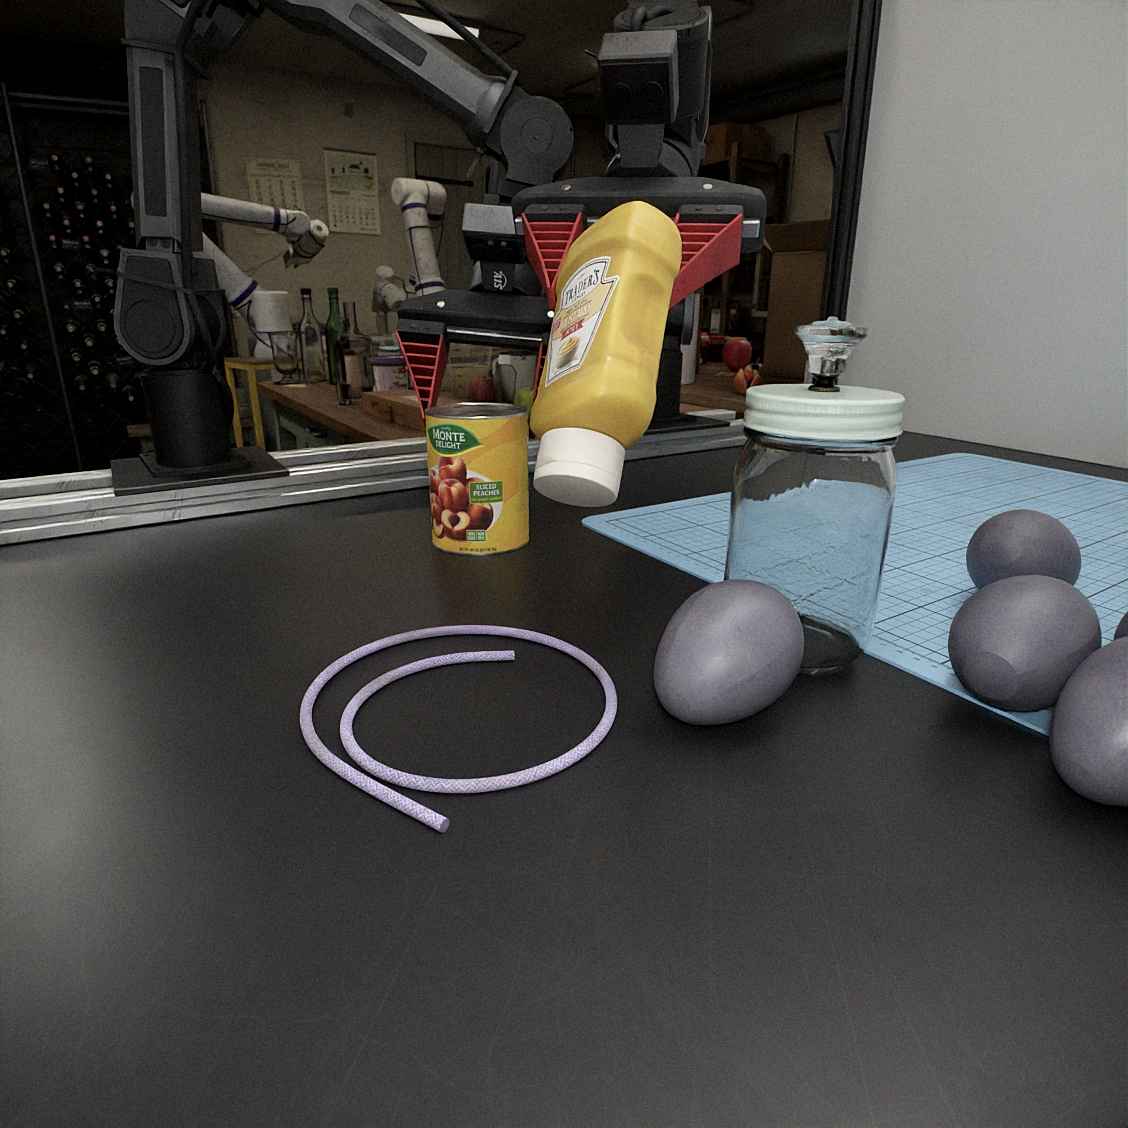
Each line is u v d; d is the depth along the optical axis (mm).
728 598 304
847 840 247
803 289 1760
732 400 1418
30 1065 168
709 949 205
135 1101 161
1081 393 861
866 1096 164
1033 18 822
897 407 313
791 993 191
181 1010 184
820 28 3259
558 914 217
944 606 436
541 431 348
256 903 219
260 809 261
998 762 289
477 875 231
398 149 4340
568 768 286
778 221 4267
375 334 4076
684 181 429
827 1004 187
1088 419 859
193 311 561
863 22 970
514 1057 174
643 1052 175
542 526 597
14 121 3319
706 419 919
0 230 3244
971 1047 175
